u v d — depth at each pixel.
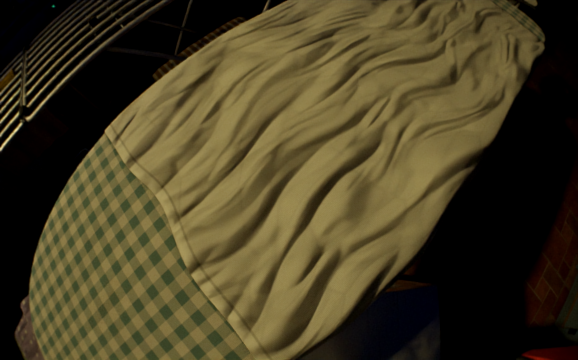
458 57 0.310
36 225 1.157
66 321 0.202
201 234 0.237
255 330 0.208
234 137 0.269
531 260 1.058
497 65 0.305
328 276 0.219
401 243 0.225
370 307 0.353
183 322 0.211
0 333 0.426
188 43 1.575
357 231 0.234
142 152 0.267
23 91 0.389
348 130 0.270
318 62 0.302
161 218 0.245
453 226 1.139
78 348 0.192
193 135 0.272
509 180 1.207
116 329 0.204
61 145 1.348
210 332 0.209
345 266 0.221
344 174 0.254
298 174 0.255
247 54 0.310
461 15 0.349
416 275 1.074
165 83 0.289
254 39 0.315
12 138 0.339
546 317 0.944
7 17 0.730
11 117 0.499
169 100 0.286
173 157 0.264
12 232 0.682
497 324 0.967
